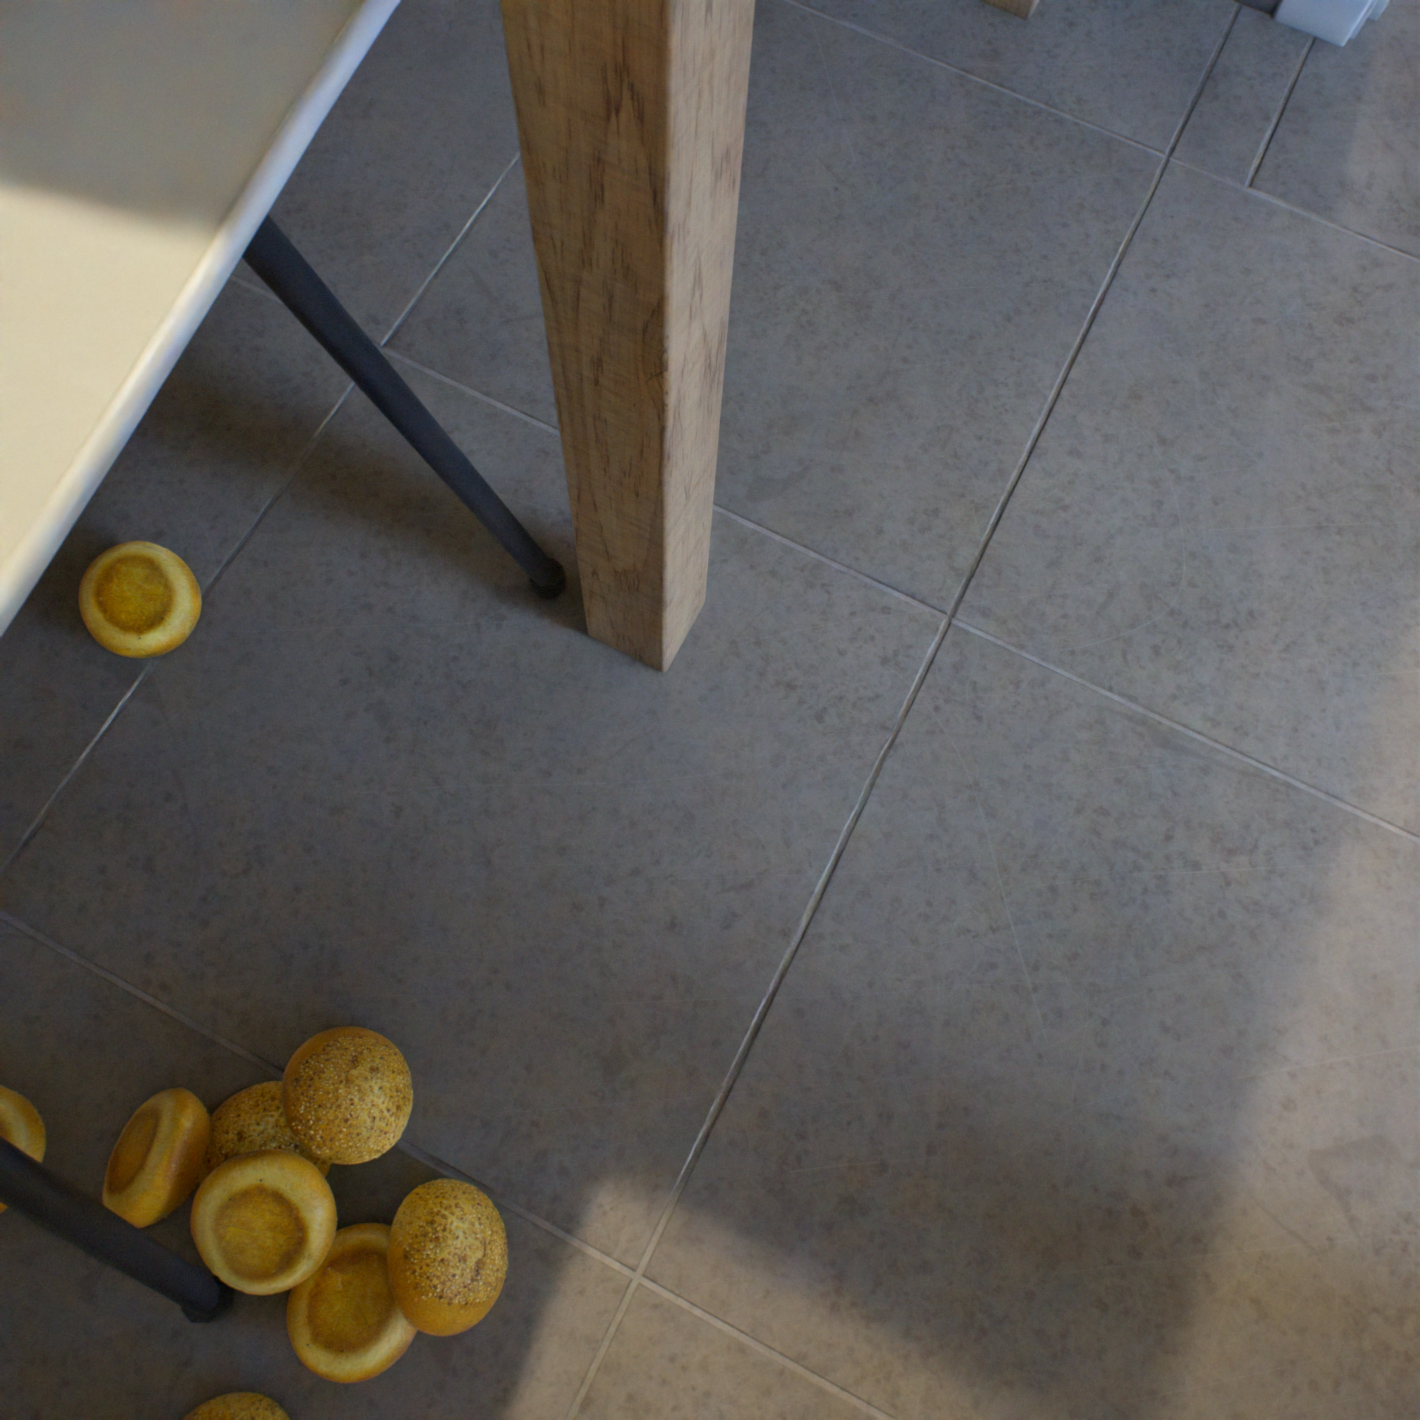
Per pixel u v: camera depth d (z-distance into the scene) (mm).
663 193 387
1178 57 986
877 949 727
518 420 844
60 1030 692
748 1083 697
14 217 323
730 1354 649
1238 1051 715
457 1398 636
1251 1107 704
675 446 537
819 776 763
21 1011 695
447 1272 605
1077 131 955
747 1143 686
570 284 455
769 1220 673
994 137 950
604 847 742
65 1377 633
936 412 860
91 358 298
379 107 935
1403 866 758
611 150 382
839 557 817
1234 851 757
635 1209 672
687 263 434
